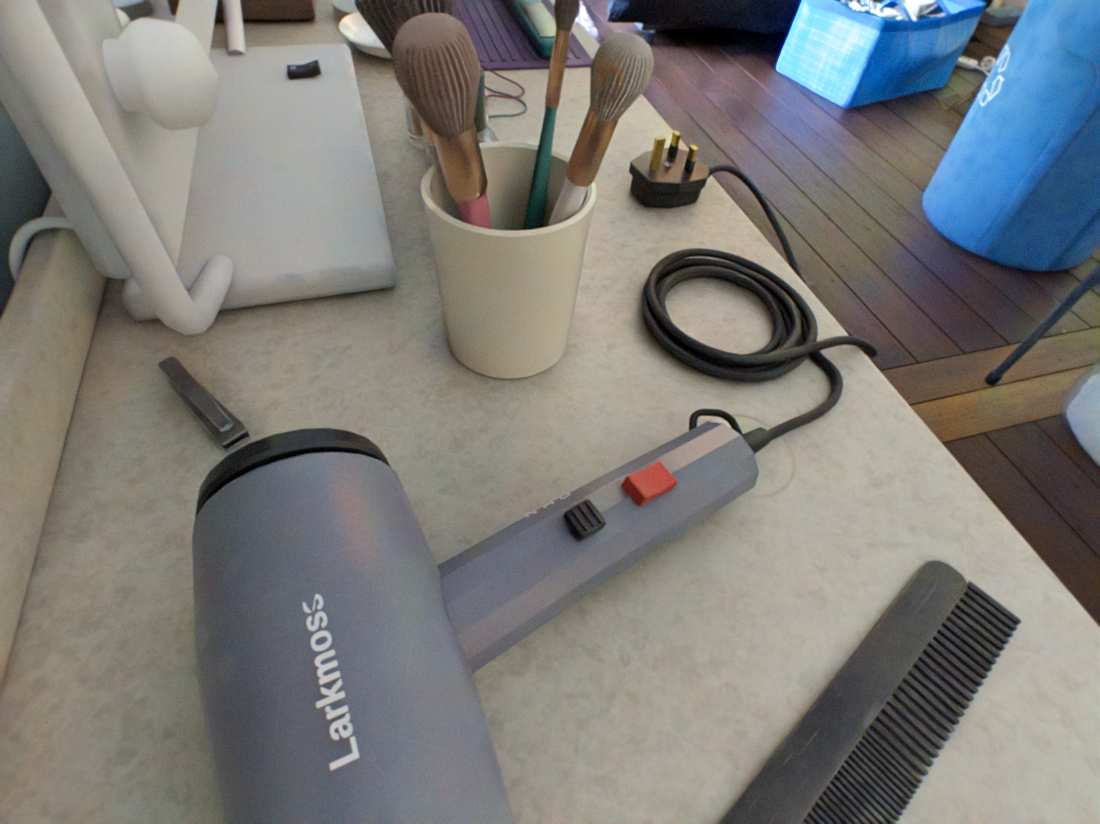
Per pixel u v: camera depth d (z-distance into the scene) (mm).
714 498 252
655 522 234
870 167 2069
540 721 219
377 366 326
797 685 233
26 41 170
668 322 341
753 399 328
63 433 280
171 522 260
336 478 195
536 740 215
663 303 358
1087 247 1665
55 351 286
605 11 2910
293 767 145
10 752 203
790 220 1822
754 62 2613
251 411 301
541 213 309
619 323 360
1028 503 1208
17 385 253
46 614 232
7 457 239
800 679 234
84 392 302
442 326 349
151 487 270
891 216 1874
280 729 149
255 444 200
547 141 286
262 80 489
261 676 156
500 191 314
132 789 199
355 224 371
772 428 303
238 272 335
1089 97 1390
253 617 164
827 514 284
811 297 388
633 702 225
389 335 342
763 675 235
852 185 1982
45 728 208
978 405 1374
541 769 210
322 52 532
